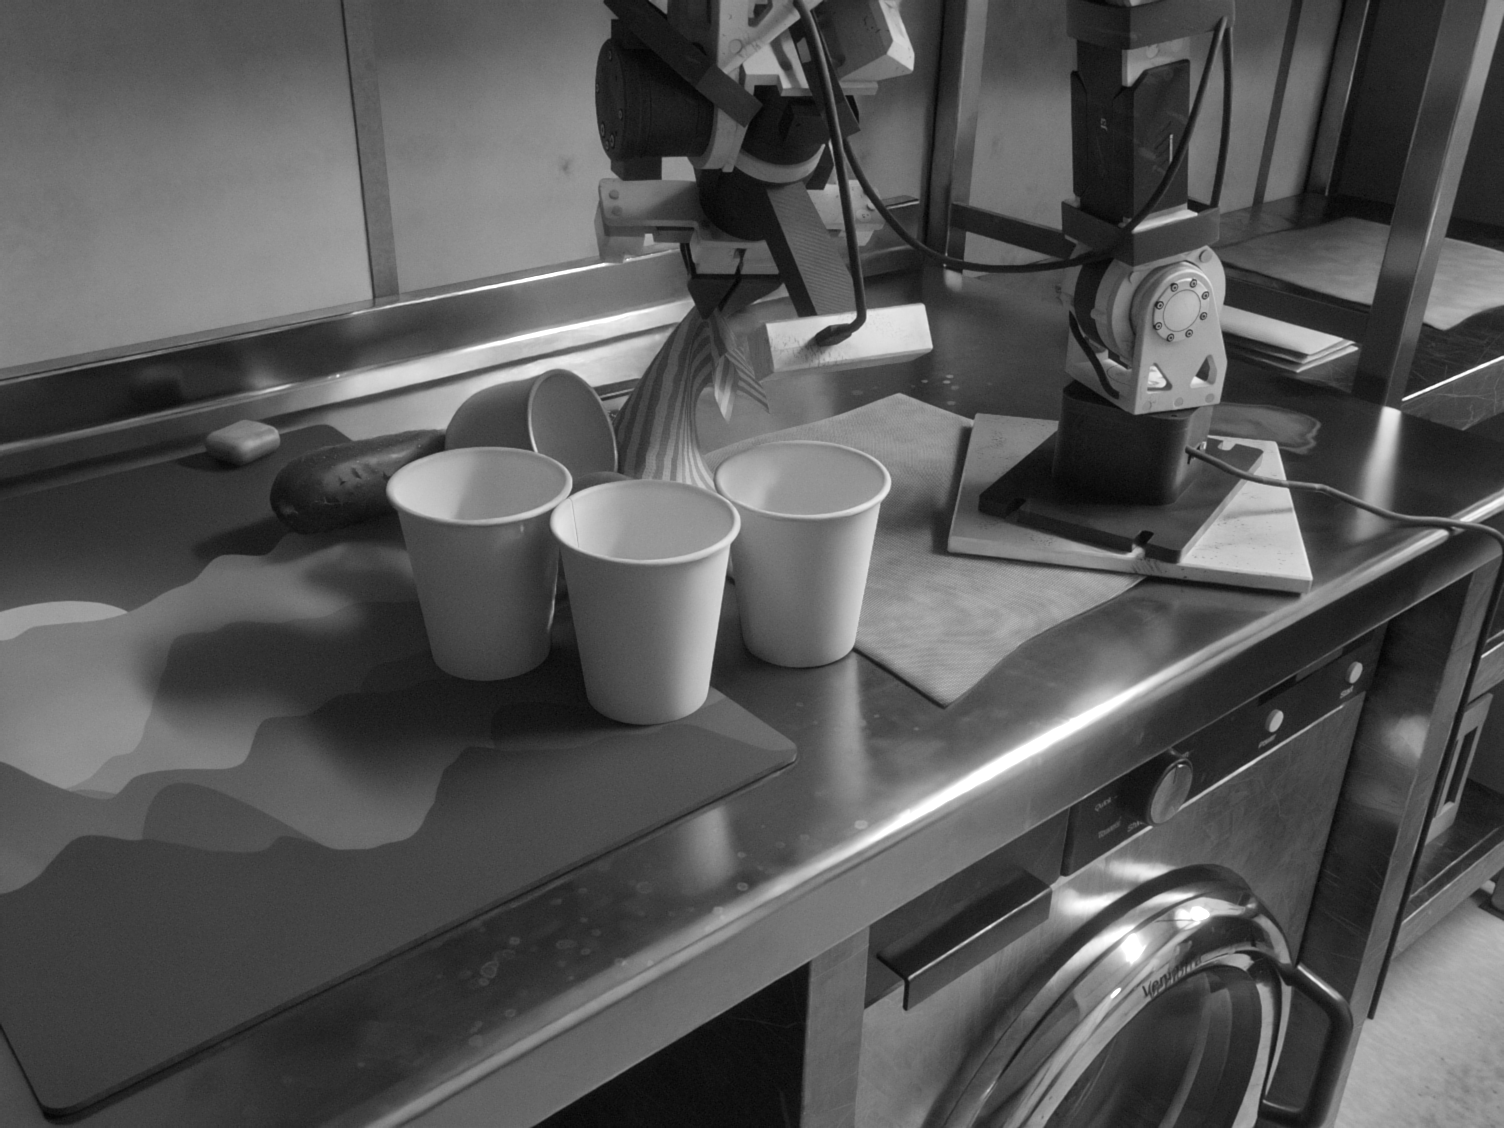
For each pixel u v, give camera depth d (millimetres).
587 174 1179
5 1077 507
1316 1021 1272
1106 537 854
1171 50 773
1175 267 831
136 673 729
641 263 1218
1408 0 1783
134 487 921
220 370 1018
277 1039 524
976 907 835
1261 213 1783
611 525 717
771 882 604
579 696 718
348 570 829
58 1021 525
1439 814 1838
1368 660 1099
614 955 564
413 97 1059
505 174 1131
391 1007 538
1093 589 833
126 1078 502
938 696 729
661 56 683
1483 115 1754
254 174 1006
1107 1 764
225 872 597
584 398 886
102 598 795
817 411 1073
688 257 827
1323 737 1111
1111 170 812
